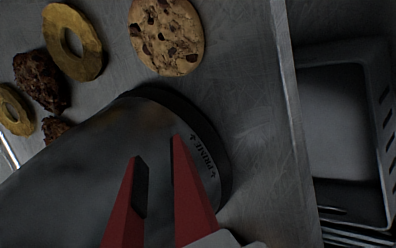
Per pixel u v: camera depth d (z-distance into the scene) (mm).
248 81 308
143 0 315
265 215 371
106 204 281
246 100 318
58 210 271
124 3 342
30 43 448
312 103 1012
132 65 373
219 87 327
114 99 379
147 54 336
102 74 405
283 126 311
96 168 290
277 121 311
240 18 286
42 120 491
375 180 1022
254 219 382
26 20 431
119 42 368
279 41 267
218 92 331
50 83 439
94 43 378
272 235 379
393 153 904
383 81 835
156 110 335
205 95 340
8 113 554
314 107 1015
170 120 330
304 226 350
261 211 372
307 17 922
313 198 333
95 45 379
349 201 1016
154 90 359
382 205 971
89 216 274
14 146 602
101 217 276
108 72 398
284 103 286
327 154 1062
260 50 290
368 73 757
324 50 863
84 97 442
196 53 313
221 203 365
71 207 273
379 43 823
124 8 344
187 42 310
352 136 996
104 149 301
